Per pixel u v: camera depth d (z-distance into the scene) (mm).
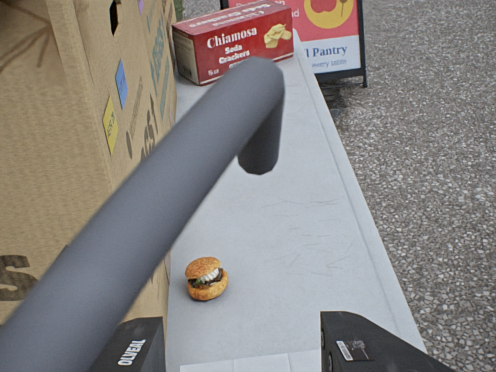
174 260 710
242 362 569
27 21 363
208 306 639
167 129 903
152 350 207
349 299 628
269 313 621
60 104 394
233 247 721
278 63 1218
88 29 408
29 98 390
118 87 493
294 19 2729
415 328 587
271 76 62
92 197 435
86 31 401
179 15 4152
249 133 57
